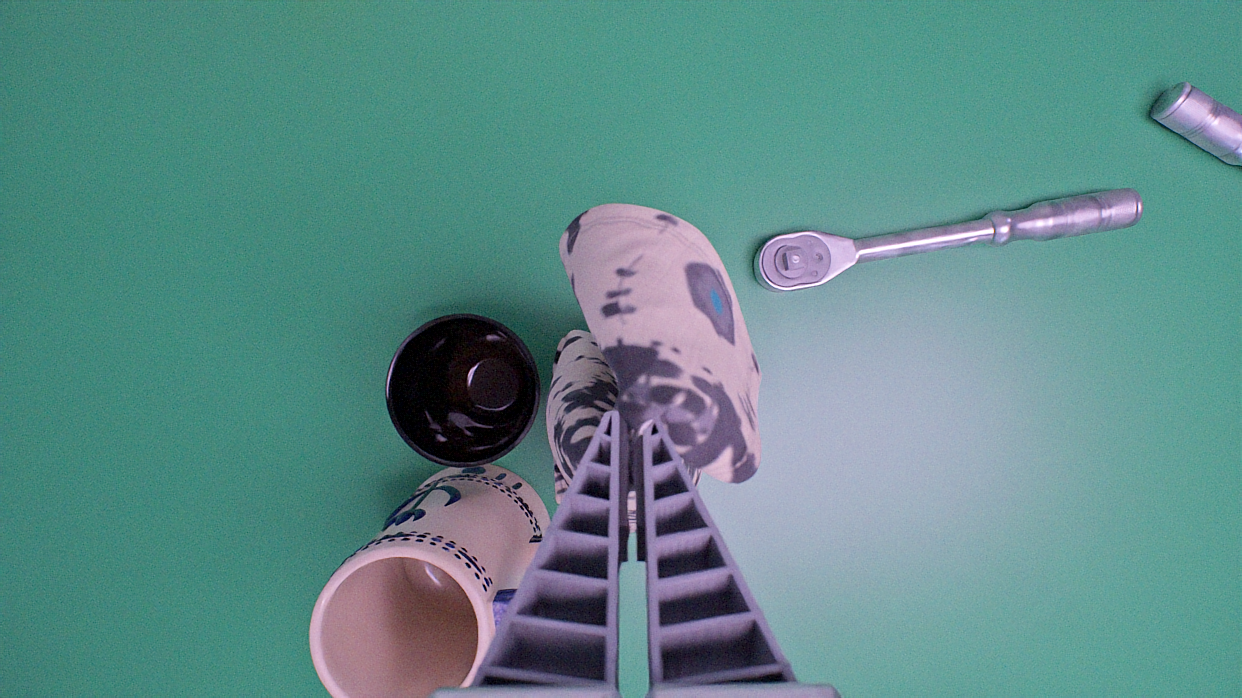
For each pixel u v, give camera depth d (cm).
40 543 47.4
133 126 47.5
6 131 47.4
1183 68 48.4
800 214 48.0
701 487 47.9
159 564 47.5
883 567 48.1
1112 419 48.3
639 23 47.9
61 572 47.4
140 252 47.5
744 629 11.7
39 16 47.4
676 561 13.4
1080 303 48.3
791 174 48.0
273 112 47.6
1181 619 48.3
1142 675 48.3
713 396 17.0
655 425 15.7
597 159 47.9
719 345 20.0
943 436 48.1
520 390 47.0
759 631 11.5
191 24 47.5
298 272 47.6
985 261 48.2
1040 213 45.8
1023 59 48.2
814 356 48.0
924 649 48.1
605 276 20.9
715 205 48.0
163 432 47.5
